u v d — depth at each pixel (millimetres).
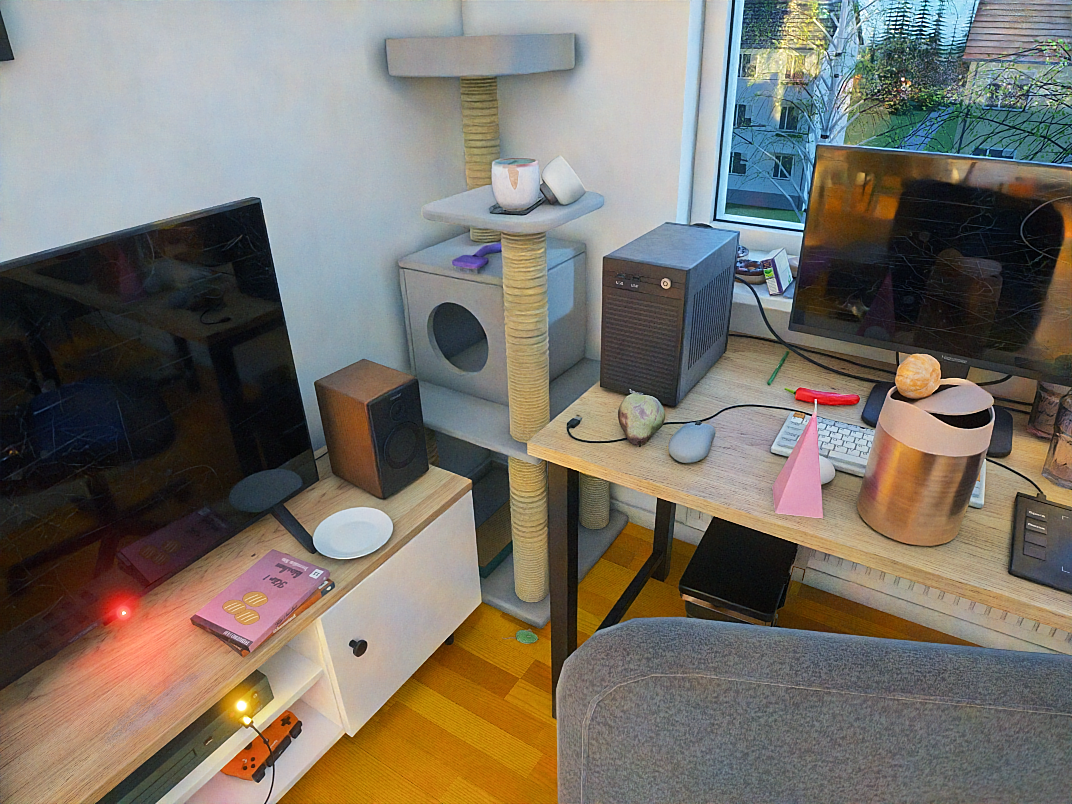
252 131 1271
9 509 870
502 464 2269
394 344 1761
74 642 1070
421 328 1694
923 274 1044
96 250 889
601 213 1693
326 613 1160
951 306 1041
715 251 1163
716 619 1410
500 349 1578
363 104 1479
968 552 848
